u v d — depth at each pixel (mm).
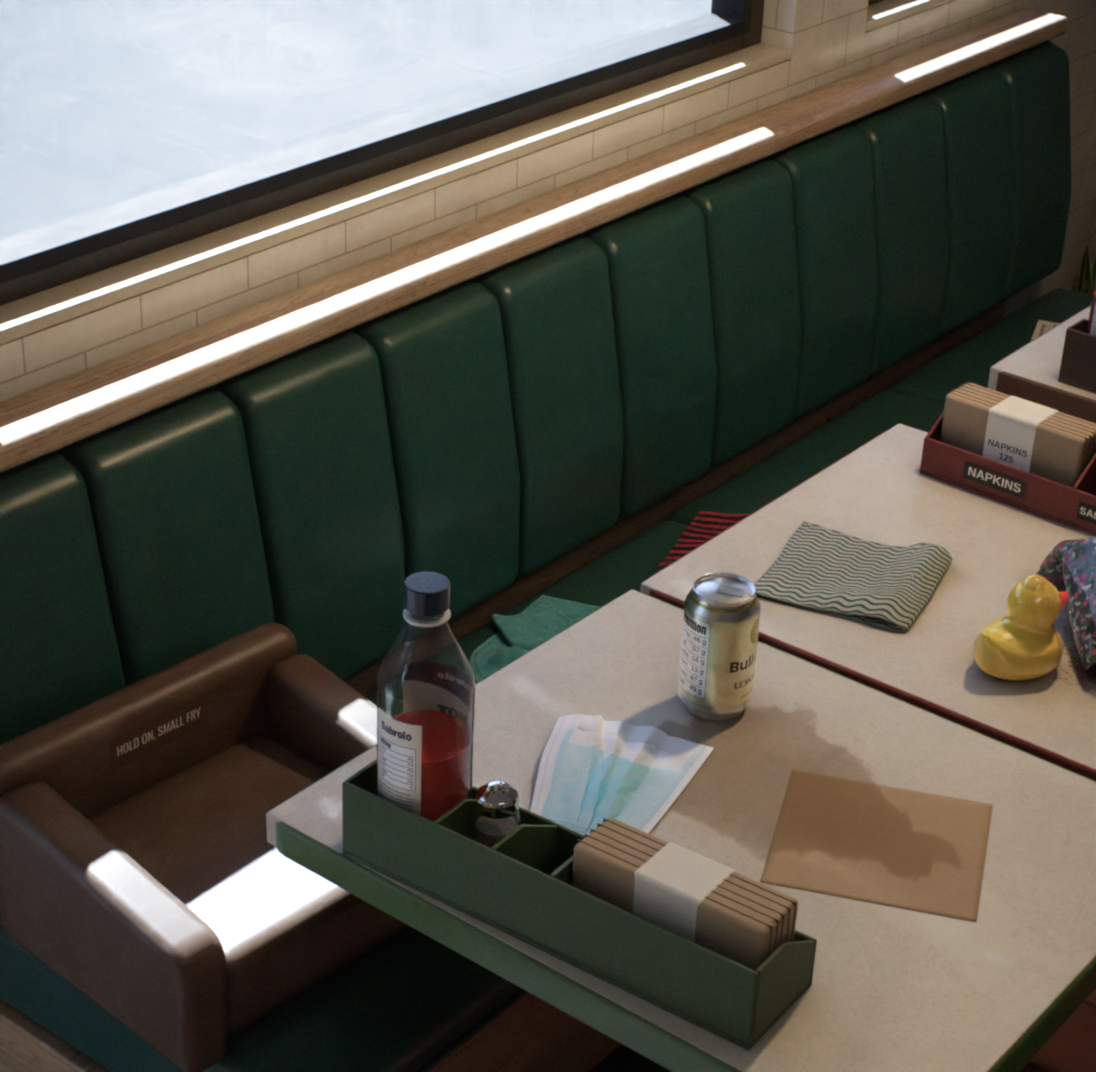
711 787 1850
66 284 2207
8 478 2061
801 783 1860
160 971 1885
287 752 2201
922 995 1624
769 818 1814
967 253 3396
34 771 2019
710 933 1570
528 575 2712
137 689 2115
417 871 1700
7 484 2054
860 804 1836
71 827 1971
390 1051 2023
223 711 2183
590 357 2687
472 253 2512
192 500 2210
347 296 2382
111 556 2144
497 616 2644
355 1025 2017
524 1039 2330
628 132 2827
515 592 2871
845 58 3207
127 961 1919
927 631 2095
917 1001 1618
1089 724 1961
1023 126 3471
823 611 2119
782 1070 1546
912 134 3206
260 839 2073
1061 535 2280
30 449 2058
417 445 2463
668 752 1891
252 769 2172
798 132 2992
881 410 3241
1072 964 1663
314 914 1989
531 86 2728
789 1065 1551
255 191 2383
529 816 1733
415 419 2454
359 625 2452
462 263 2493
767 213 2941
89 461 2117
